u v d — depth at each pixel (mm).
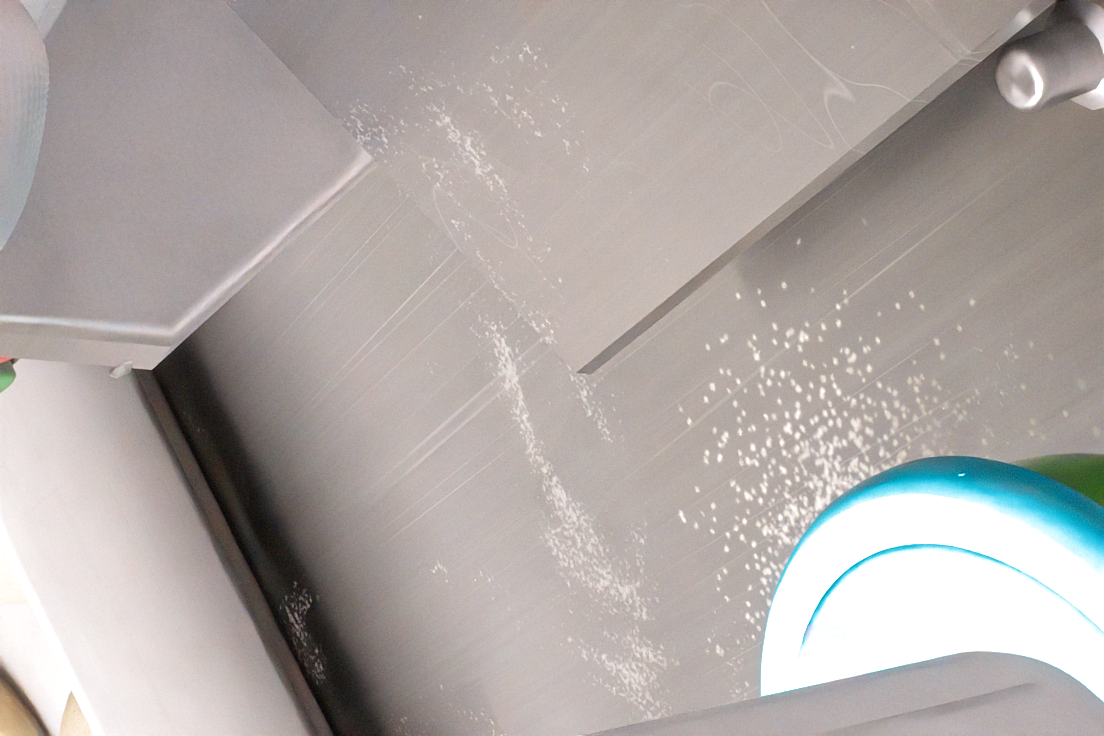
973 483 479
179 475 885
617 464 706
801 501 650
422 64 619
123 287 614
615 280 624
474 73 609
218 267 626
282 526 867
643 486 700
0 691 1063
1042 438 576
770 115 559
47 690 1044
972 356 585
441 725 827
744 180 577
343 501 829
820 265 616
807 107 551
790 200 572
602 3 569
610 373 695
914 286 593
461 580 788
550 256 633
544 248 633
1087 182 541
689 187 589
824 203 608
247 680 868
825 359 626
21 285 604
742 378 653
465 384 752
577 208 617
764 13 542
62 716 954
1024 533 469
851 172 597
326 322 802
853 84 539
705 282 610
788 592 528
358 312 786
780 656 537
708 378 663
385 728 856
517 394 733
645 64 573
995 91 554
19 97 157
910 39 522
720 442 668
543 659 767
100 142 624
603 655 741
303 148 646
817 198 609
